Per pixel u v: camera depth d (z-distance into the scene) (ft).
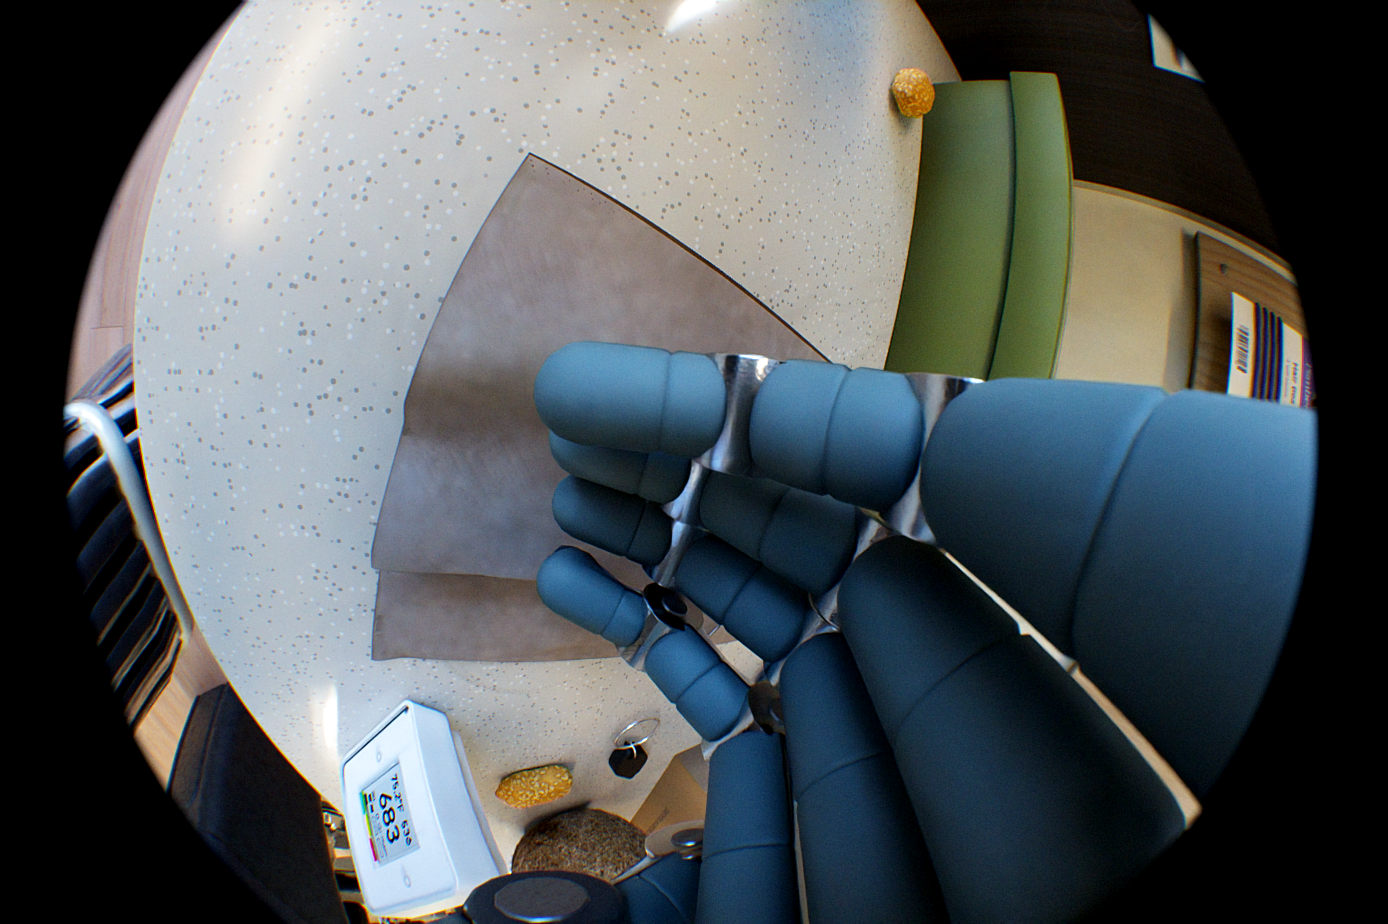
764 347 0.399
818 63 0.292
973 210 0.415
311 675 0.205
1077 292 0.648
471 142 0.178
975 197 0.406
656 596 0.260
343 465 0.203
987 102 0.328
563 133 0.210
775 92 0.285
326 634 0.214
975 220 0.416
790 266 0.387
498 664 0.346
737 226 0.329
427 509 0.231
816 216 0.382
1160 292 0.412
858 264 0.456
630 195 0.262
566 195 0.231
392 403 0.216
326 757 0.218
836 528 0.165
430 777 0.209
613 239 0.265
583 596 0.237
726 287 0.342
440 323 0.198
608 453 0.207
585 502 0.243
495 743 0.383
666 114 0.244
